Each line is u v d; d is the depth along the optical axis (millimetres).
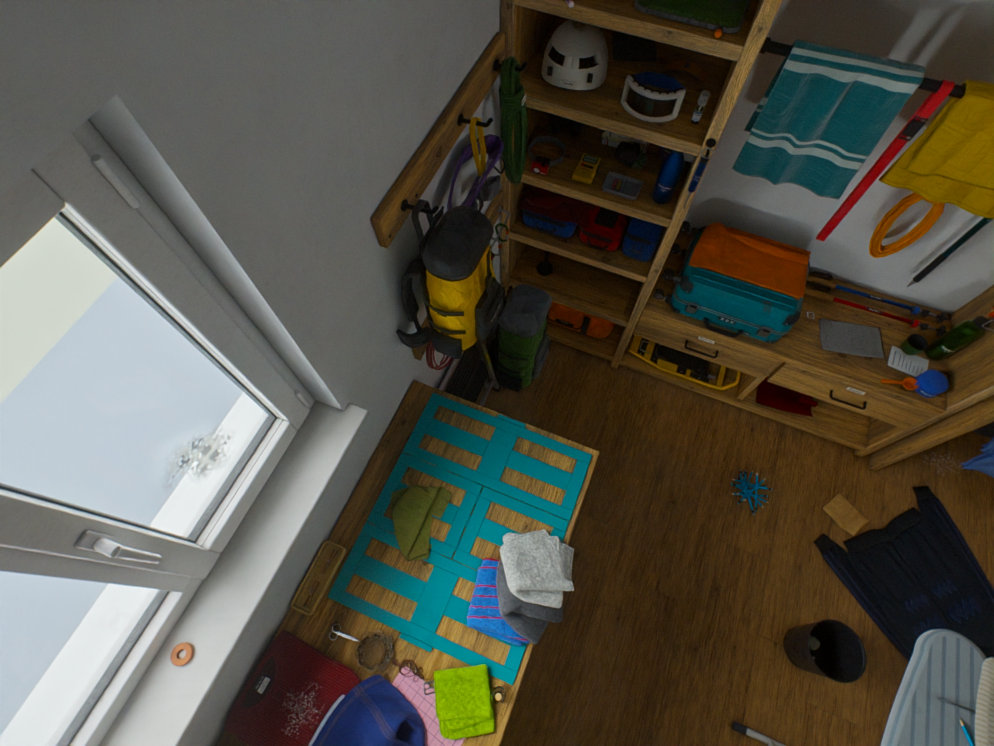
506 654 1514
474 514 1682
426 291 1456
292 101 851
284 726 1389
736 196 2275
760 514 2568
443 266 1268
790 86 1455
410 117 1224
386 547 1638
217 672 1168
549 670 2263
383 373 1615
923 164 1480
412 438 1791
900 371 2228
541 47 1789
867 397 2275
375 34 994
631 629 2337
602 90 1697
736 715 2202
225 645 1190
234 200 808
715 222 2433
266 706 1409
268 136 828
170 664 1172
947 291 2274
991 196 1534
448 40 1268
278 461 1336
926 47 1596
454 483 1725
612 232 2172
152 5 597
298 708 1403
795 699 2231
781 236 2359
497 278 2566
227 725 1394
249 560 1269
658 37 1381
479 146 1598
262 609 1402
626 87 1609
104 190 683
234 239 836
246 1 708
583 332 2824
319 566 1607
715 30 1350
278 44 784
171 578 1132
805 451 2712
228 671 1345
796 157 1623
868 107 1435
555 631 2329
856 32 1630
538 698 2217
